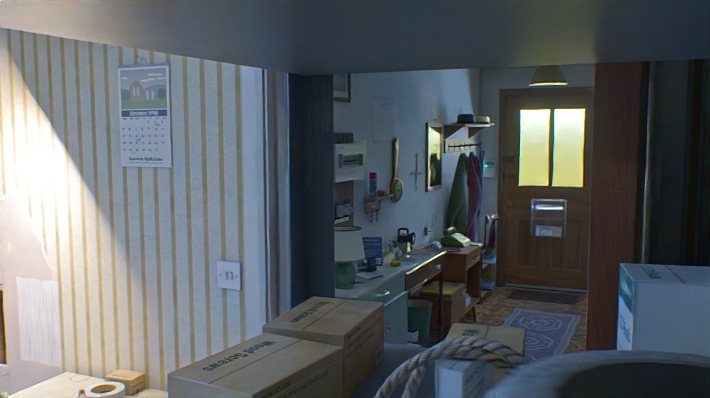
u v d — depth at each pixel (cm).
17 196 244.2
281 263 205.8
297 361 45.8
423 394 53.9
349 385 53.4
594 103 62.7
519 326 578.7
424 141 551.9
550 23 36.0
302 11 32.2
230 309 209.1
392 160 484.7
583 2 30.1
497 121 715.0
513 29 38.1
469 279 596.7
